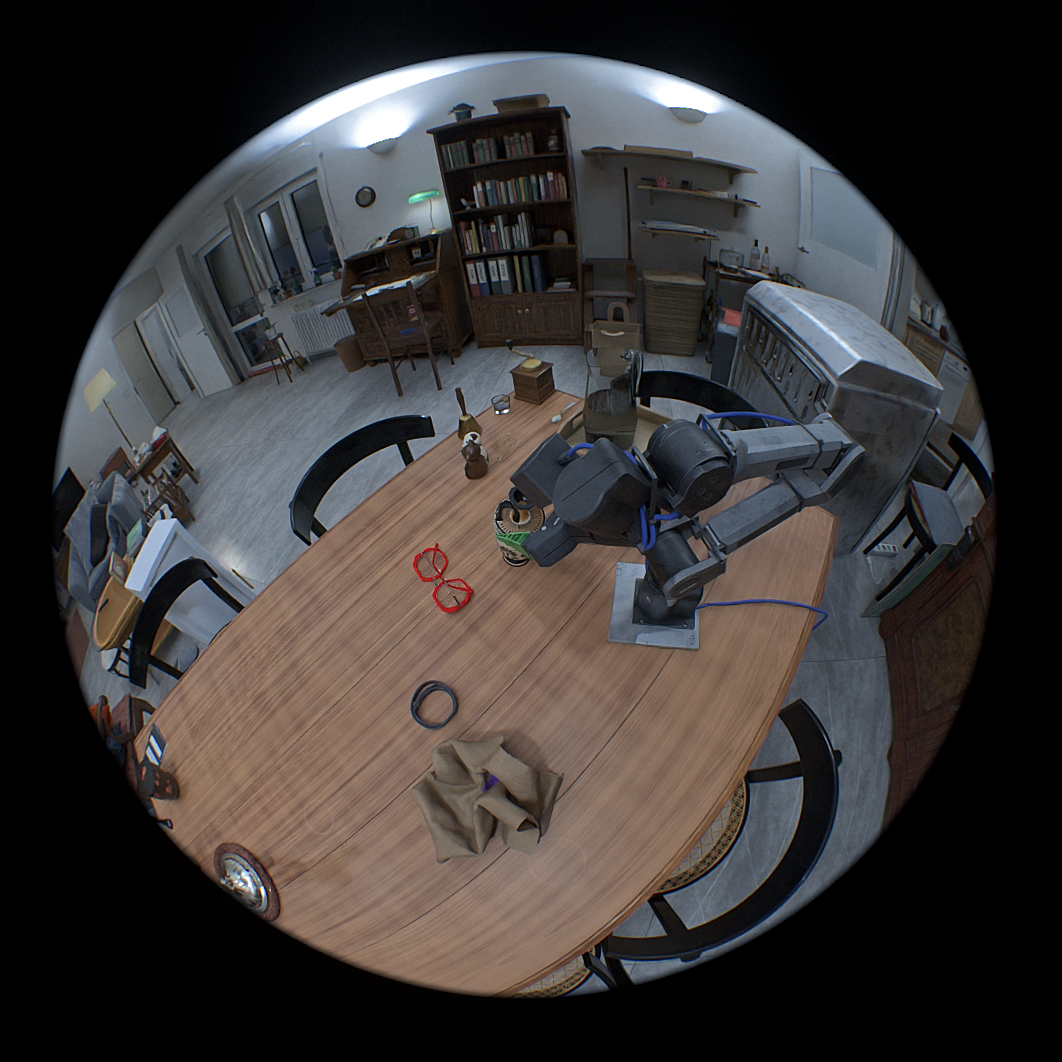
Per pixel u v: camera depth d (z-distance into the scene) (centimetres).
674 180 170.4
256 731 47.4
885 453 82.1
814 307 87.8
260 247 253.0
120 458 260.6
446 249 232.2
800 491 39.3
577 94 123.0
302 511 85.4
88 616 163.8
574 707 47.8
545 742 45.1
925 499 84.8
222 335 340.6
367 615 61.1
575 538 39.7
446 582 63.1
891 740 73.1
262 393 340.3
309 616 62.1
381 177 196.0
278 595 66.0
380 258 252.7
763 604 52.4
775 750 90.5
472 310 265.8
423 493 78.7
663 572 43.2
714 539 43.0
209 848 28.9
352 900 28.9
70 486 177.9
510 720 47.7
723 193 153.3
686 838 33.0
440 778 39.0
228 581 112.6
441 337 262.6
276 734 47.2
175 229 165.3
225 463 255.0
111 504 142.5
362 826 37.9
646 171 170.6
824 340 75.5
